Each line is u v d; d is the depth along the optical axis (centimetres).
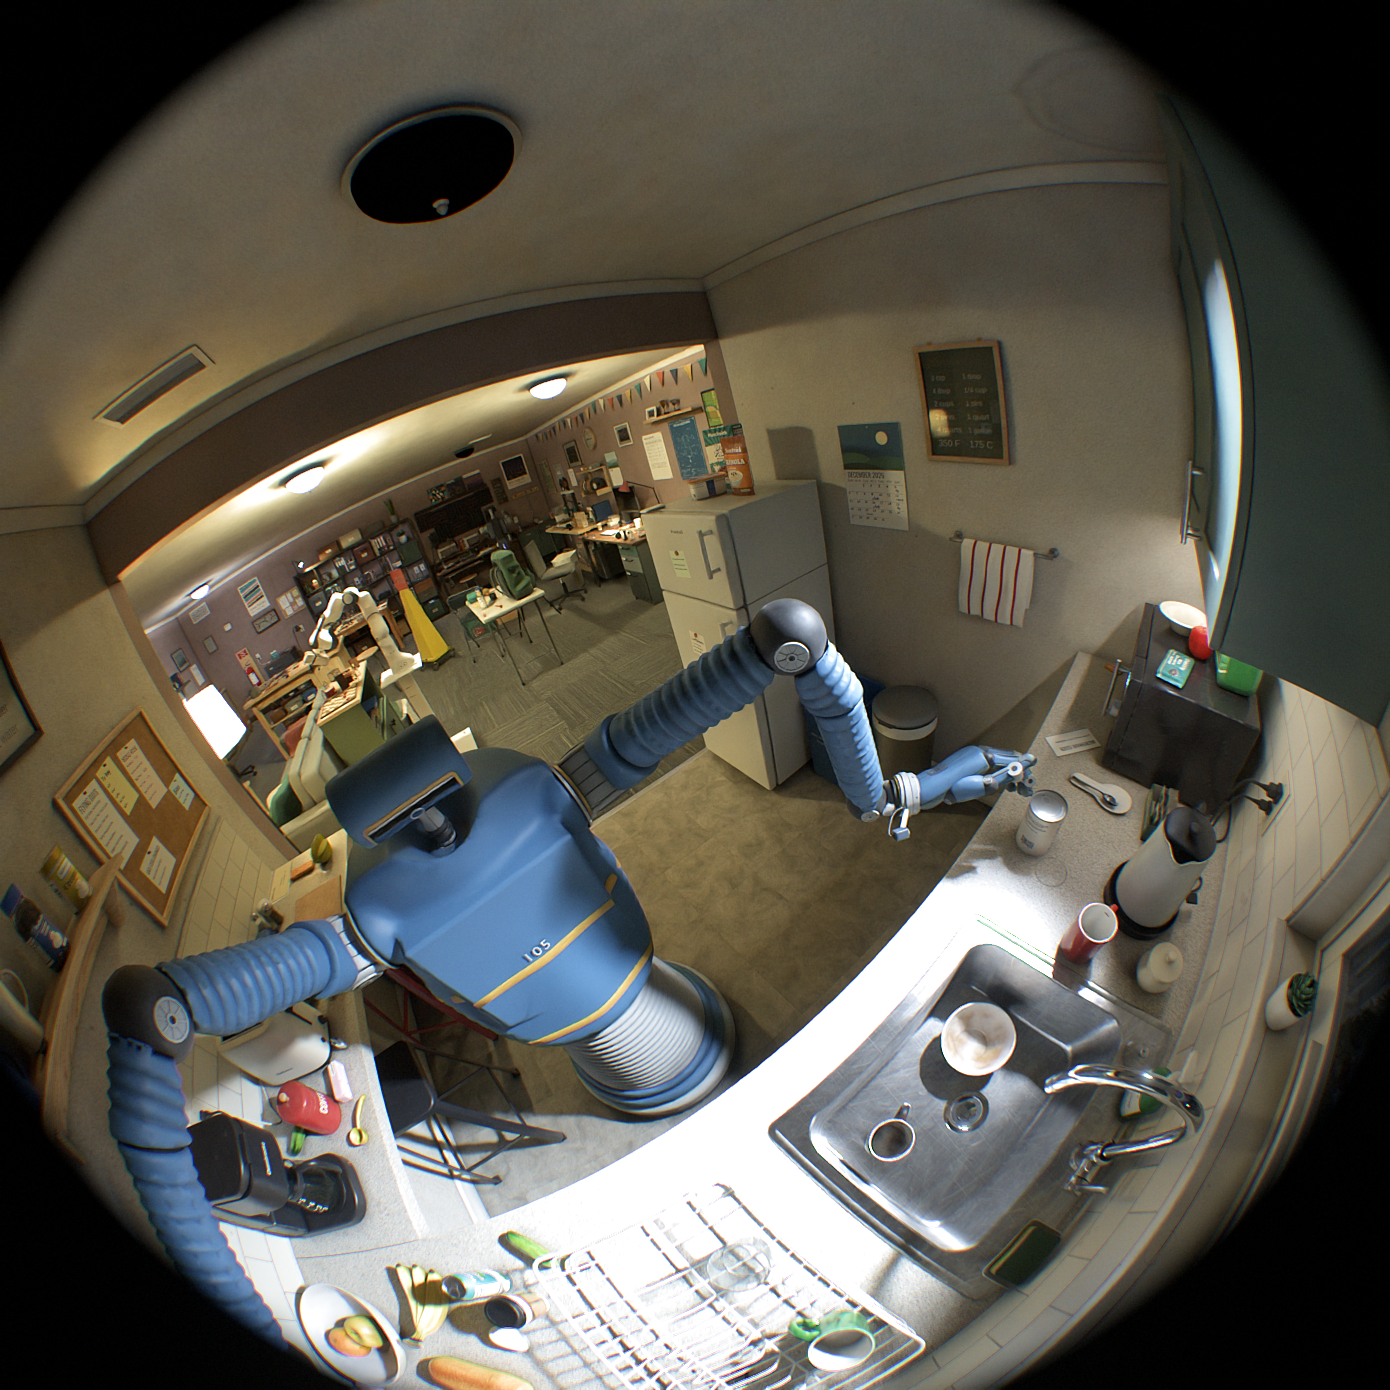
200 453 80.8
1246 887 31.9
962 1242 20.7
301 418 99.4
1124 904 50.1
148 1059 10.3
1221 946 31.3
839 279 114.7
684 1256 29.2
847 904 162.6
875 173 64.1
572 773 78.6
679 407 385.3
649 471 482.6
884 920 151.4
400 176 31.3
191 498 83.8
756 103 37.8
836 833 194.0
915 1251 21.6
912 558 160.2
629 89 31.4
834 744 69.4
